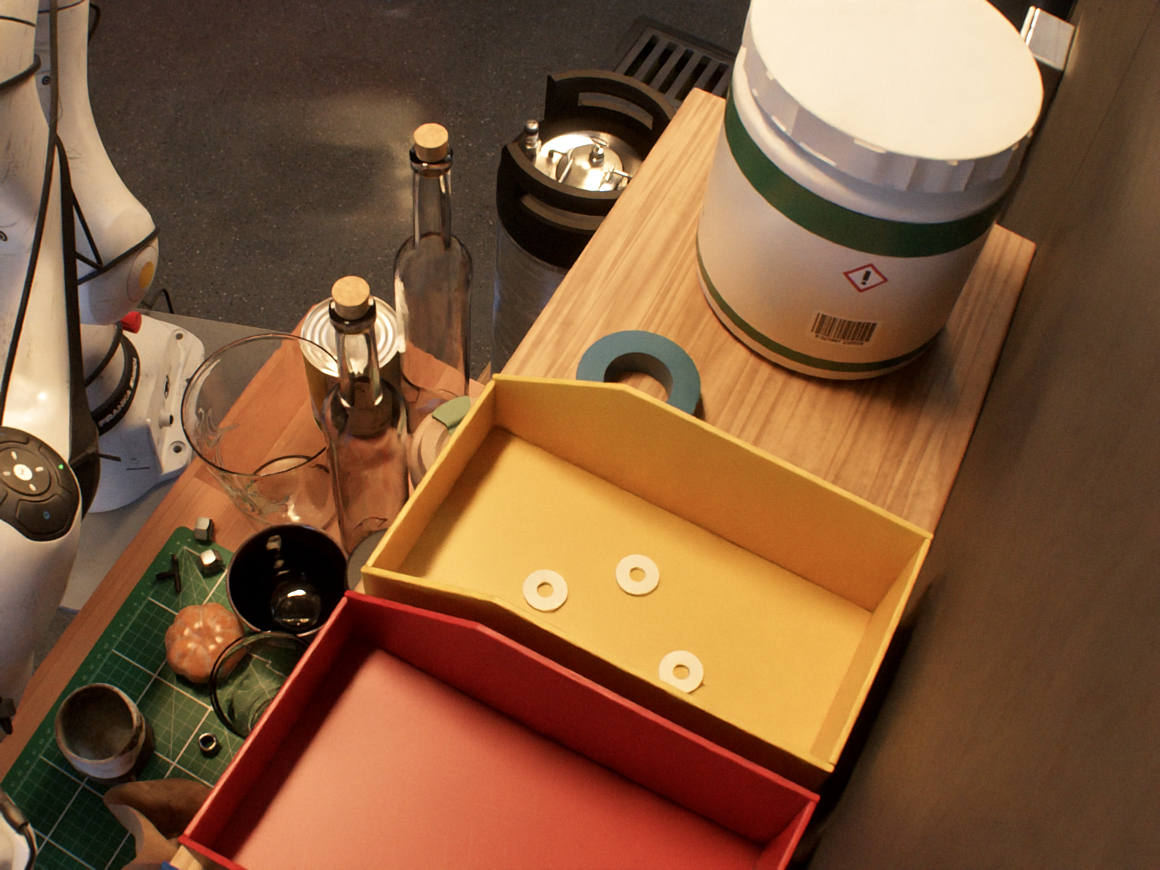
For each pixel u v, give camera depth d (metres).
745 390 0.586
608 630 0.520
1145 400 0.257
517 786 0.485
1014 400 0.481
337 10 2.624
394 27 2.595
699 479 0.516
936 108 0.470
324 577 0.942
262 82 2.506
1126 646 0.194
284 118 2.452
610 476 0.552
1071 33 0.948
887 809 0.336
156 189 2.355
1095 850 0.159
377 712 0.500
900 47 0.489
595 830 0.476
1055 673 0.233
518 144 1.452
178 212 2.325
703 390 0.585
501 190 1.507
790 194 0.503
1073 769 0.190
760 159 0.507
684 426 0.493
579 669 0.457
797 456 0.568
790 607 0.525
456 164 2.391
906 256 0.504
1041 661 0.249
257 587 0.934
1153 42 0.452
